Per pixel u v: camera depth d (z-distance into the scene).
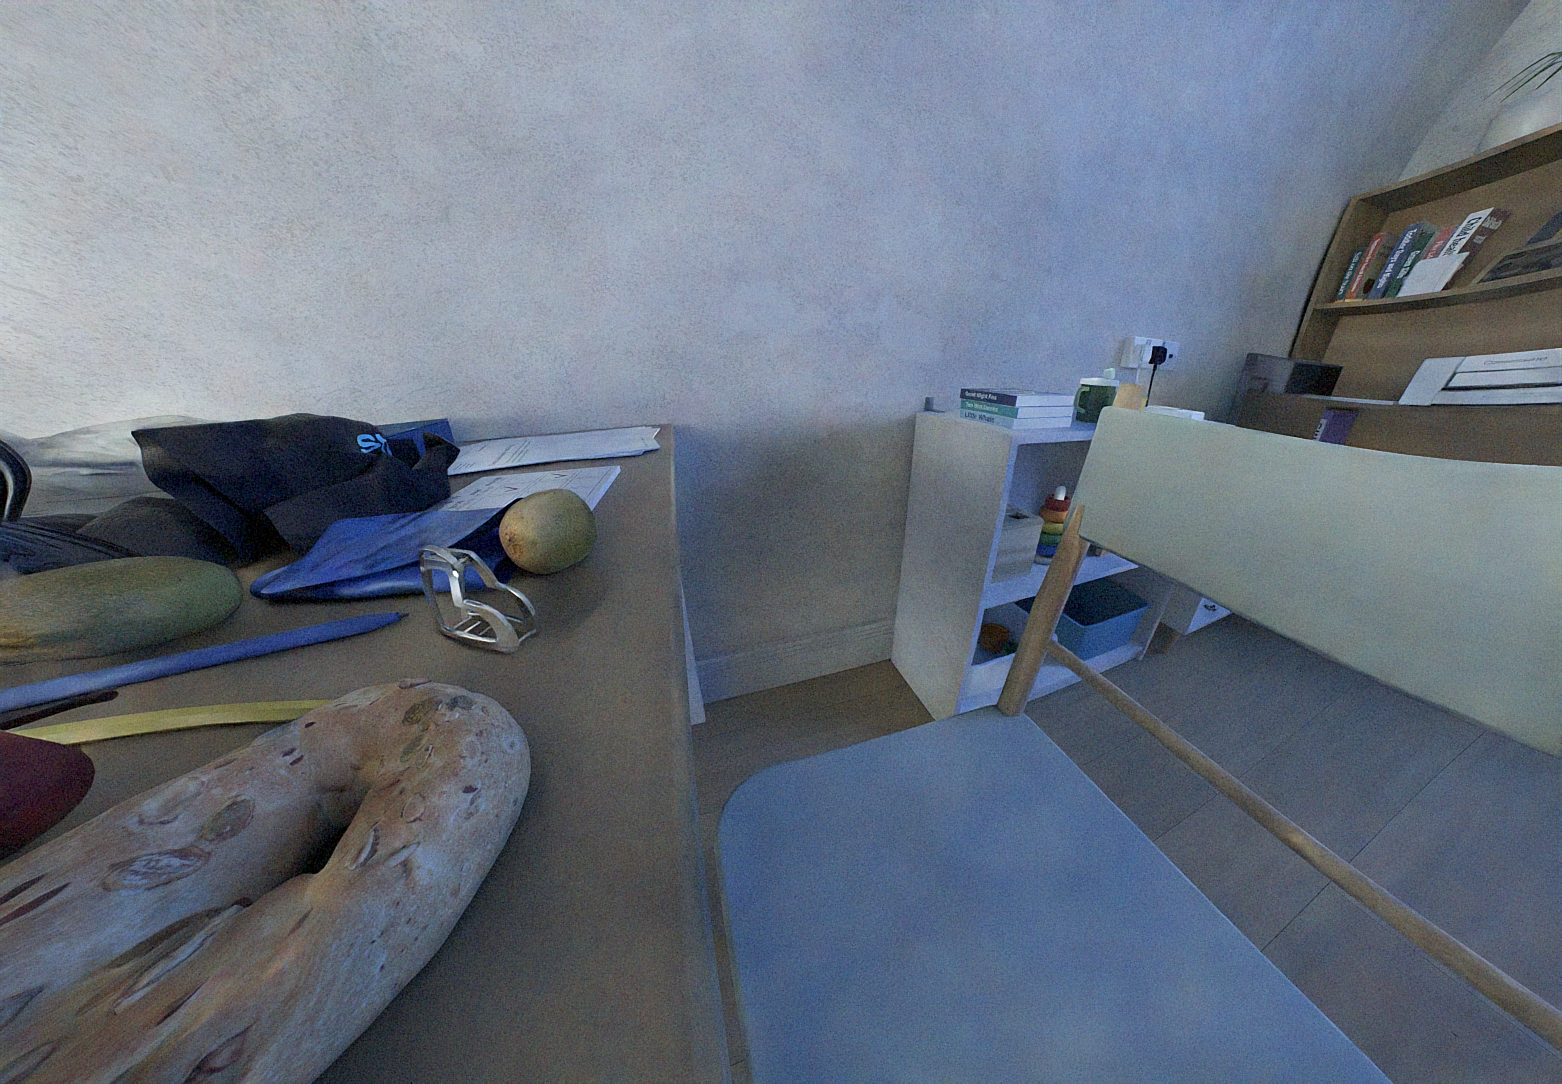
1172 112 0.818
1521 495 0.150
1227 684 1.024
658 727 0.129
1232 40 0.792
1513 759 0.771
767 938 0.269
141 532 0.200
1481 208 1.062
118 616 0.134
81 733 0.108
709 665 0.993
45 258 0.426
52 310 0.439
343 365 0.551
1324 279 1.200
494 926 0.074
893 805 0.368
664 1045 0.060
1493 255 1.052
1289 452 0.222
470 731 0.090
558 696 0.139
